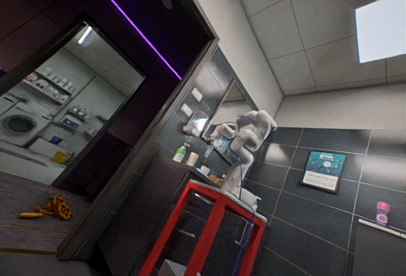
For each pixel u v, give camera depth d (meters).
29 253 1.176
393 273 1.332
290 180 2.176
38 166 3.482
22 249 1.185
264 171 2.429
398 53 1.954
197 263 0.765
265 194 2.250
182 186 1.171
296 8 1.964
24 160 3.478
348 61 2.174
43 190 2.319
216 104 2.017
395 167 1.767
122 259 1.103
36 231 1.418
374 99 2.199
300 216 1.926
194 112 1.821
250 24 2.292
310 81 2.578
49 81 5.424
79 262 1.290
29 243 1.263
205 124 1.931
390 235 1.416
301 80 2.624
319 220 1.827
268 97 2.713
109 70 5.451
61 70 5.565
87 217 1.321
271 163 2.437
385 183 1.738
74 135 5.833
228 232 1.515
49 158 5.001
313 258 1.712
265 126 1.147
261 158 2.570
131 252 1.091
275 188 2.222
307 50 2.250
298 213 1.949
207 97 1.921
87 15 2.756
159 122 1.565
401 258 1.347
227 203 0.863
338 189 1.871
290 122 2.638
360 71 2.216
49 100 5.443
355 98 2.322
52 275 1.091
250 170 2.551
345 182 1.884
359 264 1.415
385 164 1.812
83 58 5.616
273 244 1.927
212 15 1.884
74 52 5.560
